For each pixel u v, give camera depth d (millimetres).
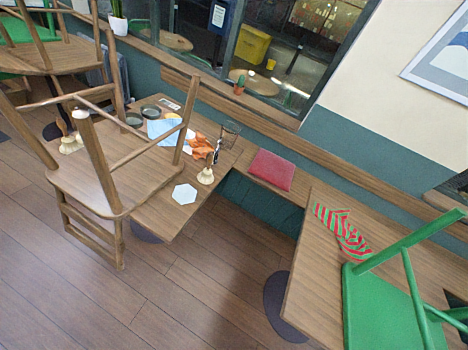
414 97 1069
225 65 1586
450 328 734
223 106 1620
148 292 1125
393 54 1008
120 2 1604
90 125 349
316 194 1048
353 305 658
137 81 1923
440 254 1425
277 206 1517
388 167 1340
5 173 1353
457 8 835
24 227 1168
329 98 1257
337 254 818
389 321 656
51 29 1328
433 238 1492
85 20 1732
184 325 1071
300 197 1411
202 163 959
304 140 1477
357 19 1097
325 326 615
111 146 829
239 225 1608
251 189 1538
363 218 1024
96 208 633
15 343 863
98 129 915
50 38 1328
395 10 919
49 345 886
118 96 782
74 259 1132
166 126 1075
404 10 907
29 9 1003
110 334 966
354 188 1545
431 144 1157
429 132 1128
